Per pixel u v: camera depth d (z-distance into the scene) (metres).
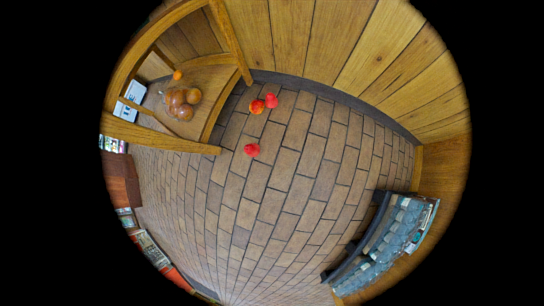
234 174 0.451
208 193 0.426
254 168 0.457
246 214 0.410
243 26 0.207
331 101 0.521
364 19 0.090
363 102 0.423
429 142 0.288
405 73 0.152
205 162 0.460
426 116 0.197
